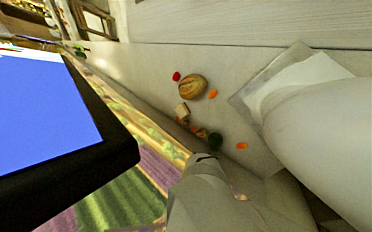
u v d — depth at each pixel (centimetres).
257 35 22.4
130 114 54.9
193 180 9.4
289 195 33.8
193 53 34.6
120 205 20.6
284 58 20.3
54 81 11.4
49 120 5.8
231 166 36.1
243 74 26.8
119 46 72.8
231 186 29.5
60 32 387.0
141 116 55.5
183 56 37.9
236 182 30.7
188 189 8.2
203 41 30.9
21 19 462.5
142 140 38.9
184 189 8.2
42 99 7.6
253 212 6.9
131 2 47.1
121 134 6.1
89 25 371.0
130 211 20.1
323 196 5.3
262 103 17.9
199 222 5.8
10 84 8.6
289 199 32.5
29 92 8.1
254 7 21.2
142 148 35.3
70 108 7.3
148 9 41.4
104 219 18.4
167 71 47.0
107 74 124.9
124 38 227.2
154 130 46.4
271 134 6.9
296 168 5.7
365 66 15.5
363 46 15.1
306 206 31.6
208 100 37.2
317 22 16.9
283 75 16.6
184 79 32.9
